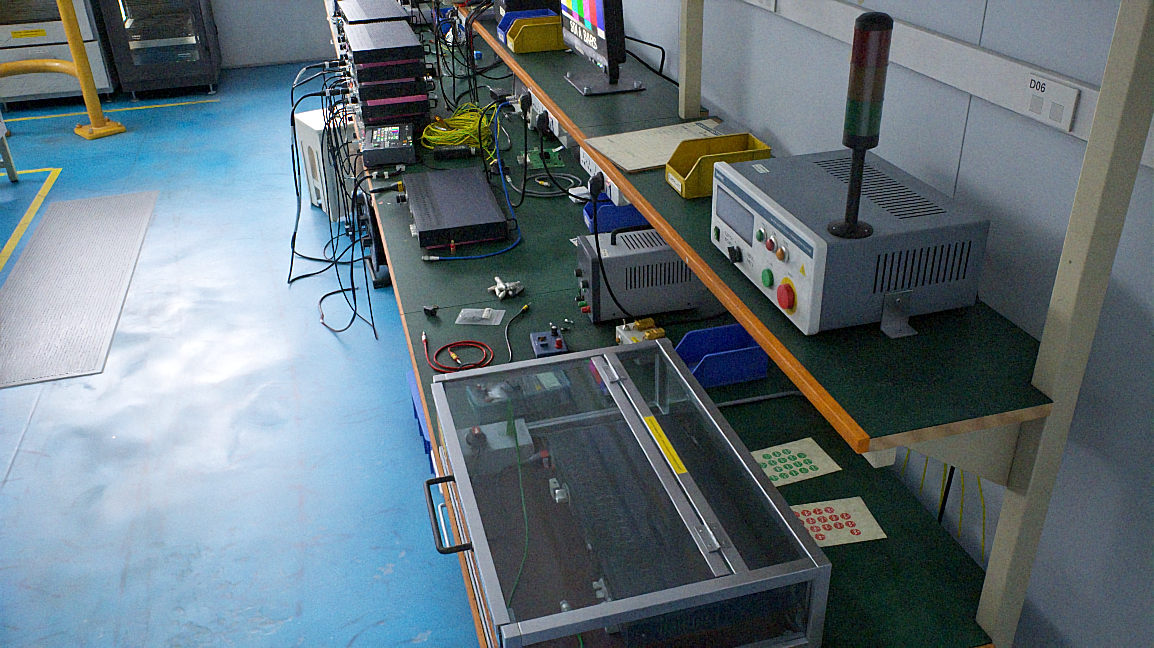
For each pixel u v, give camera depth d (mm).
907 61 1439
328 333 3546
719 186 1426
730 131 1970
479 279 2298
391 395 3160
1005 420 1088
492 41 2833
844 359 1189
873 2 1534
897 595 1357
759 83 1978
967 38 1327
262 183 4993
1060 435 1132
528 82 2418
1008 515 1209
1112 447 1181
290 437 2966
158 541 2560
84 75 5681
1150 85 931
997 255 1336
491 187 2845
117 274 4050
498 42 2817
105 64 6359
